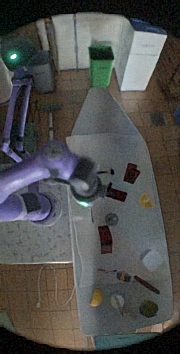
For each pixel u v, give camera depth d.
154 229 0.572
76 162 0.228
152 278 0.527
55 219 0.605
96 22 1.293
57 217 0.608
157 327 1.181
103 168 0.629
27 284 1.281
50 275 1.306
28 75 0.429
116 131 0.672
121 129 0.675
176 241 1.386
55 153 0.213
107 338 0.463
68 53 1.648
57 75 1.856
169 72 1.553
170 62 1.486
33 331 1.166
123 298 0.511
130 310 0.500
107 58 1.621
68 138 0.658
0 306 1.217
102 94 0.722
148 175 0.623
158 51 1.278
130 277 0.529
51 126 1.629
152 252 0.507
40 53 1.476
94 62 1.436
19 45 0.298
